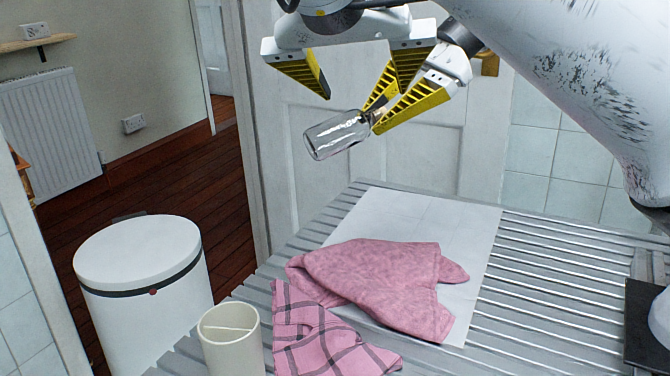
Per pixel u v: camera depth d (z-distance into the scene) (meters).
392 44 0.417
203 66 3.369
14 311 1.030
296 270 0.795
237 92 1.716
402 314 0.700
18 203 0.982
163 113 3.142
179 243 1.208
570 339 0.684
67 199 2.627
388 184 1.135
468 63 0.528
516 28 0.156
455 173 1.393
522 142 1.433
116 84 2.791
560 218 0.970
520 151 1.447
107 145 2.810
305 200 1.733
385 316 0.701
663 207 0.164
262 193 1.865
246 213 2.535
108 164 2.832
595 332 0.696
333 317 0.709
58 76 2.366
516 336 0.693
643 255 0.784
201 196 2.727
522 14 0.152
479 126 1.284
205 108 3.481
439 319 0.694
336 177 1.618
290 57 0.442
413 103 0.529
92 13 2.582
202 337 0.565
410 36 0.410
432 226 0.963
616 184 1.359
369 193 1.098
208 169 3.052
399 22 0.389
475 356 0.663
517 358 0.660
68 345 1.147
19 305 1.037
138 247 1.194
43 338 1.101
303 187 1.711
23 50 2.304
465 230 0.945
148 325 1.157
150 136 3.080
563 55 0.153
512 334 0.696
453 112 1.304
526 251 0.877
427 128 1.378
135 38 2.850
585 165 1.377
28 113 2.270
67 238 2.386
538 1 0.149
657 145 0.155
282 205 1.780
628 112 0.153
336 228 0.971
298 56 0.441
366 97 1.418
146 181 2.933
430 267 0.790
